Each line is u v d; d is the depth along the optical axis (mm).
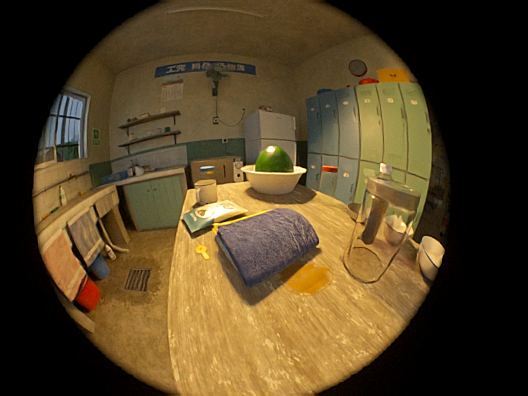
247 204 504
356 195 1036
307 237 239
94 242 527
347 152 1058
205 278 197
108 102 906
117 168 1434
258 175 549
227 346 83
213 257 249
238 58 1425
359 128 826
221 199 566
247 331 105
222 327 111
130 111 1225
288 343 79
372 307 71
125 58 536
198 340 87
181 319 114
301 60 1343
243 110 1801
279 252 204
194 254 255
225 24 590
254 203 510
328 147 1307
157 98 1330
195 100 1555
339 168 1217
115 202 1038
